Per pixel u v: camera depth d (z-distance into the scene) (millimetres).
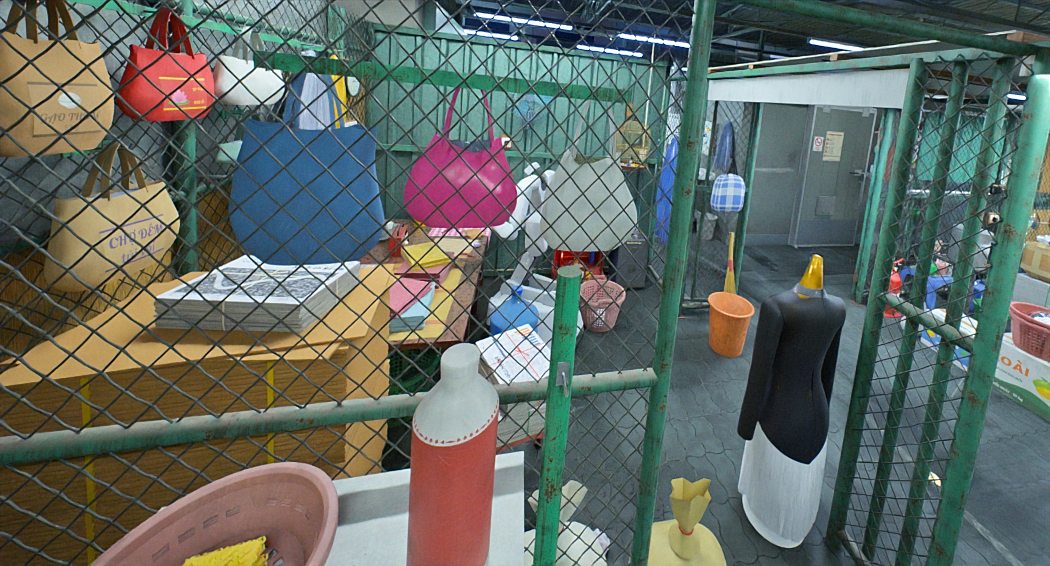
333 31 2403
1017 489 1906
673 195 847
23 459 590
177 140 1367
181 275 1395
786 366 1510
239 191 697
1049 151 4143
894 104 1476
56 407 837
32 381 802
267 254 719
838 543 1552
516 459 770
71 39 928
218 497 594
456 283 2229
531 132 3457
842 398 2417
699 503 1238
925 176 3718
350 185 742
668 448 1945
